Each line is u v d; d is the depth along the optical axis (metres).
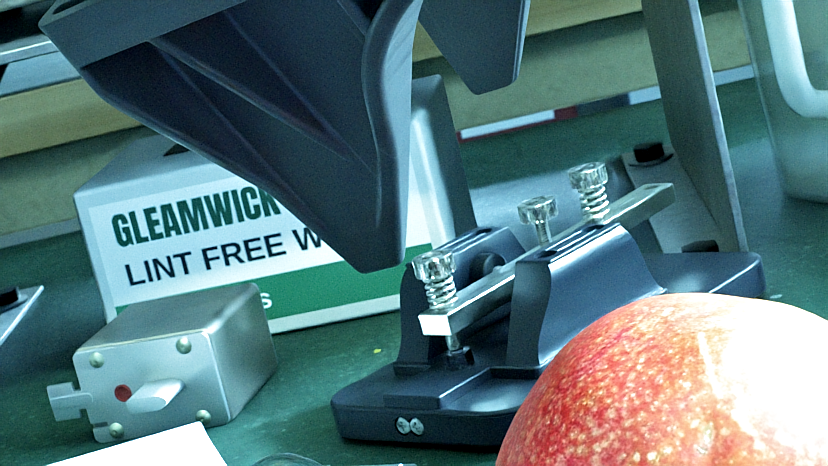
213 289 0.640
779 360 0.332
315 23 0.359
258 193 0.672
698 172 0.716
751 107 0.871
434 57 0.950
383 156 0.375
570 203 0.774
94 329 0.755
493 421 0.515
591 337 0.350
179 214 0.677
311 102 0.376
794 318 0.344
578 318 0.547
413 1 0.323
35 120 0.959
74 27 0.360
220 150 0.389
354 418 0.547
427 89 0.717
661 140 0.848
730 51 0.955
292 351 0.660
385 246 0.401
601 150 0.857
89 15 0.356
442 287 0.541
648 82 0.959
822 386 0.330
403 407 0.535
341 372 0.623
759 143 0.799
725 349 0.333
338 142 0.381
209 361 0.594
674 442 0.324
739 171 0.760
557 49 0.956
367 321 0.675
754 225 0.679
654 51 0.802
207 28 0.363
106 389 0.604
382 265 0.407
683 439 0.324
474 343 0.565
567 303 0.541
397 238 0.398
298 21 0.360
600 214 0.590
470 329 0.573
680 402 0.327
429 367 0.553
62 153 0.970
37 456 0.611
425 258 0.539
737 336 0.335
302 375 0.630
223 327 0.604
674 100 0.754
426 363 0.557
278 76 0.373
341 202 0.395
